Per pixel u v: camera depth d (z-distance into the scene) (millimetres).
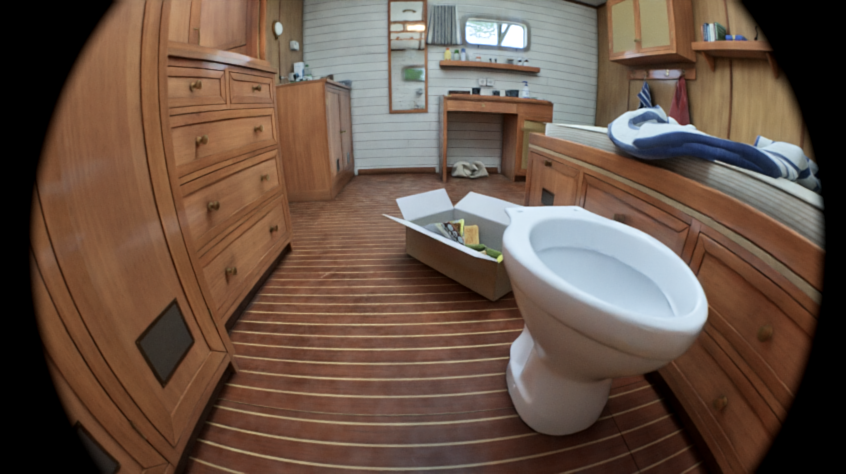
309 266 1266
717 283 429
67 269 209
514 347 727
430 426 596
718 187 439
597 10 2293
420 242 1267
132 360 329
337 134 2296
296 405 628
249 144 936
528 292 451
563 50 2539
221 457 459
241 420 562
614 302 599
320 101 1898
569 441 529
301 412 611
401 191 2391
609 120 2597
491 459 514
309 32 2379
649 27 1462
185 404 443
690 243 510
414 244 1306
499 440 555
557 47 2527
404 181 2720
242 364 728
